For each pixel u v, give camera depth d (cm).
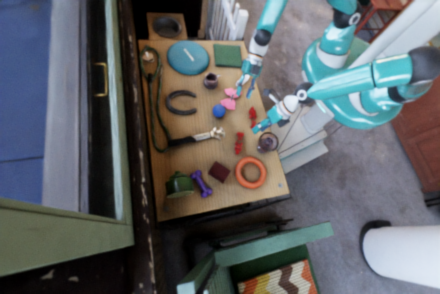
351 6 82.8
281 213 159.2
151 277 51.4
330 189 175.6
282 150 152.8
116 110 55.8
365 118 94.4
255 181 93.3
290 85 206.3
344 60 99.6
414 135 195.4
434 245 117.1
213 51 114.1
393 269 140.2
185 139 90.0
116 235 39.6
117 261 45.5
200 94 102.8
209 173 88.0
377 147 203.0
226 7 135.3
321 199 170.6
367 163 193.6
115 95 57.2
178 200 83.5
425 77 51.3
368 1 258.5
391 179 193.2
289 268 99.7
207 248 139.8
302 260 102.4
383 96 86.0
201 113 99.3
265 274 97.2
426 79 51.7
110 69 58.1
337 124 202.0
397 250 135.9
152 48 104.7
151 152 87.8
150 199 110.7
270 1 74.3
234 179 91.6
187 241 135.4
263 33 80.8
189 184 78.1
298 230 91.0
